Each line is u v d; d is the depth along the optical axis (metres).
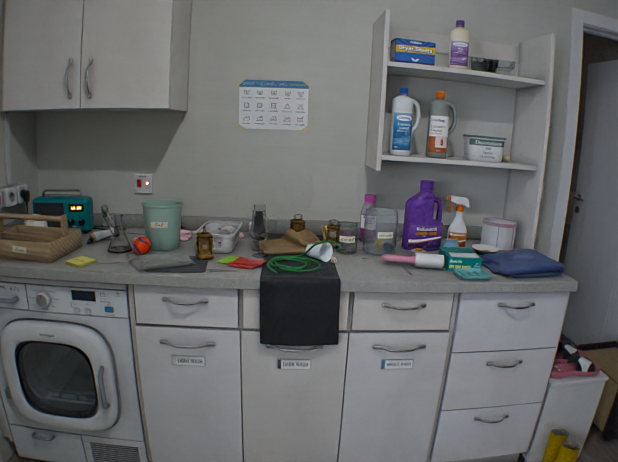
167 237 1.630
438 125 1.741
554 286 1.493
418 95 1.945
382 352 1.520
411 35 1.869
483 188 2.064
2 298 1.358
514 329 1.543
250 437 1.564
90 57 1.505
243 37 1.835
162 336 1.448
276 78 1.885
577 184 3.002
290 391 1.529
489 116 1.988
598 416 1.950
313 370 1.516
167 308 1.427
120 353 1.472
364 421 1.582
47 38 1.471
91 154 1.894
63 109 1.563
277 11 1.820
